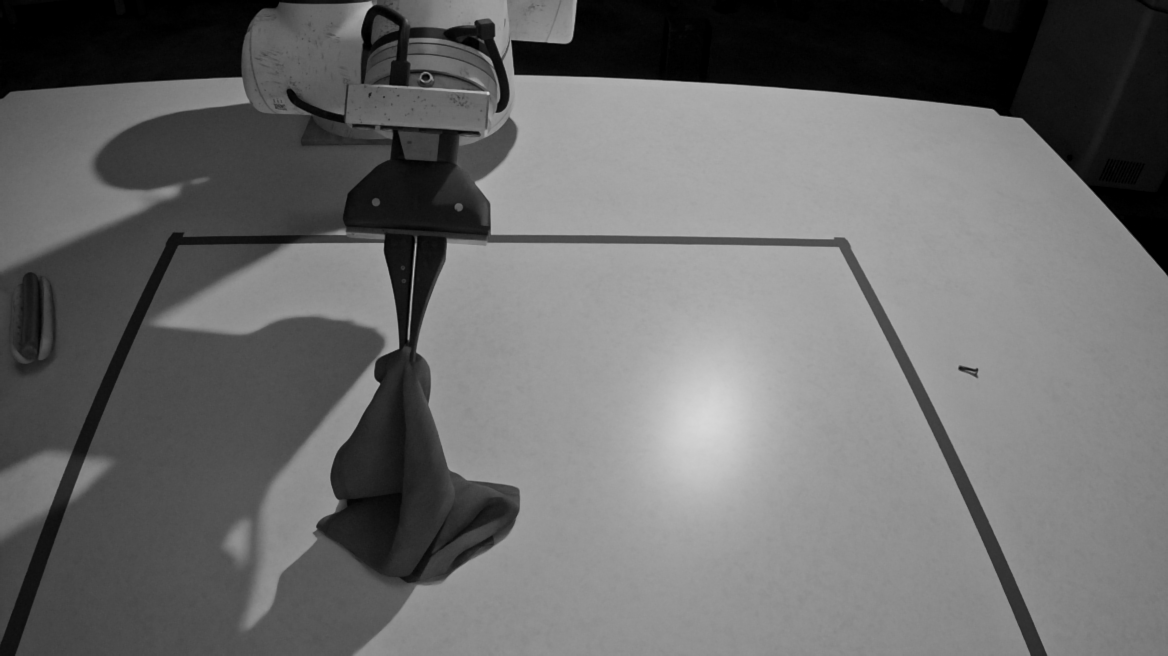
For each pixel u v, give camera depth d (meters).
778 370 0.783
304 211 0.917
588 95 1.210
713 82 3.083
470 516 0.604
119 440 0.634
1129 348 0.863
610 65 3.114
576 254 0.897
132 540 0.562
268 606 0.540
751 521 0.643
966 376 0.800
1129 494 0.686
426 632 0.542
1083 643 0.560
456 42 0.529
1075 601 0.592
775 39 3.541
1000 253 0.989
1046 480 0.696
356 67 0.652
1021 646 0.559
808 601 0.587
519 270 0.866
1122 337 0.878
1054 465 0.711
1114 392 0.800
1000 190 1.123
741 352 0.799
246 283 0.809
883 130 1.227
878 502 0.666
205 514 0.592
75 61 2.906
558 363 0.764
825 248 0.953
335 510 0.612
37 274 0.786
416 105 0.472
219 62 2.920
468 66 0.532
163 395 0.680
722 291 0.871
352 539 0.581
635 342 0.796
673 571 0.601
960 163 1.173
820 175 1.090
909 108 1.309
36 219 0.863
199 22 3.246
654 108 1.196
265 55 0.647
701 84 1.289
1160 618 0.577
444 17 0.529
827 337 0.828
